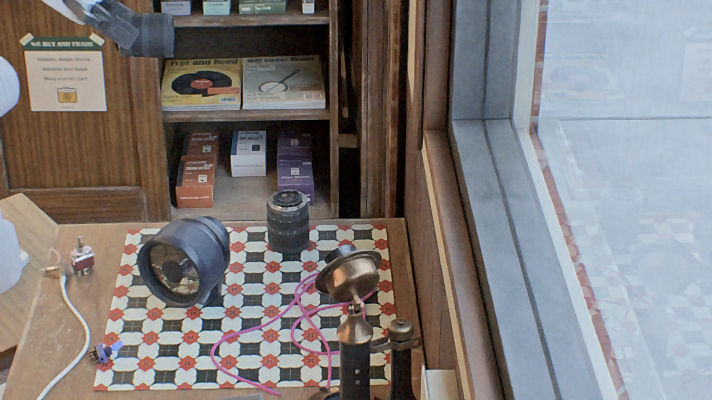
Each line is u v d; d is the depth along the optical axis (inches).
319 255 69.75
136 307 65.36
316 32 136.65
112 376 60.37
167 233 62.57
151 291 64.26
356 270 49.74
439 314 55.02
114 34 64.72
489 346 45.97
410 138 69.67
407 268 68.77
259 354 61.96
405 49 72.03
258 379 60.26
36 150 120.42
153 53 66.28
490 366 44.95
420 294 64.93
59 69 115.88
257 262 69.11
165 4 113.91
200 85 123.83
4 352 74.45
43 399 58.90
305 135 134.06
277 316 64.46
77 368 60.98
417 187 65.57
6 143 119.85
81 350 62.24
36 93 117.10
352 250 51.00
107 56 115.45
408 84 69.59
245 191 128.93
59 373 60.63
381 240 71.12
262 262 69.12
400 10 68.64
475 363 45.10
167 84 124.04
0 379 108.74
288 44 133.79
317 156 135.49
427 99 60.02
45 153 120.64
